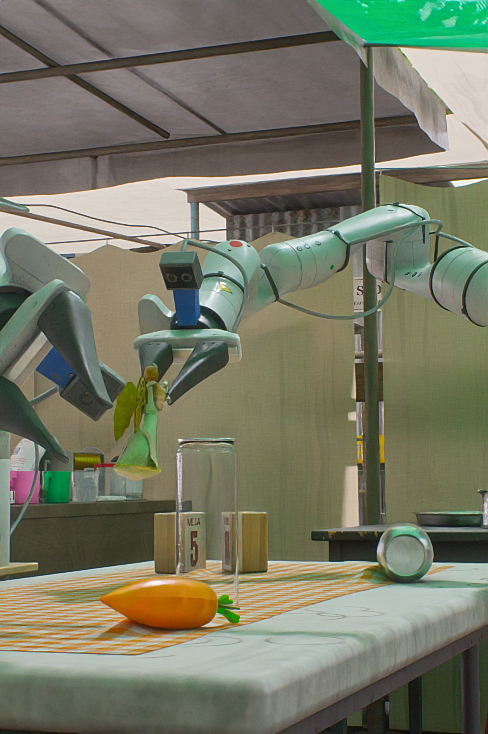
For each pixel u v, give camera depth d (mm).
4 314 1153
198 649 1010
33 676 916
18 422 1089
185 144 6416
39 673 916
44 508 4086
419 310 4795
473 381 4713
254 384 5010
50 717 907
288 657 959
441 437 4730
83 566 4357
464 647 1583
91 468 4979
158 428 5133
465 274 1839
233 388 5033
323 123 6247
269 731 873
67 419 5295
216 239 10113
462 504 4693
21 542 4016
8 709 918
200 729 872
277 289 1892
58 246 10213
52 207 8326
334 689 999
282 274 1888
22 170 6801
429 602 1384
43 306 1136
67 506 4214
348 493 4870
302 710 932
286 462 4969
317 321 4949
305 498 4934
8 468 1897
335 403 4906
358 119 6197
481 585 1603
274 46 5098
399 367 4814
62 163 6731
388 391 4828
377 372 4875
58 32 5153
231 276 1795
